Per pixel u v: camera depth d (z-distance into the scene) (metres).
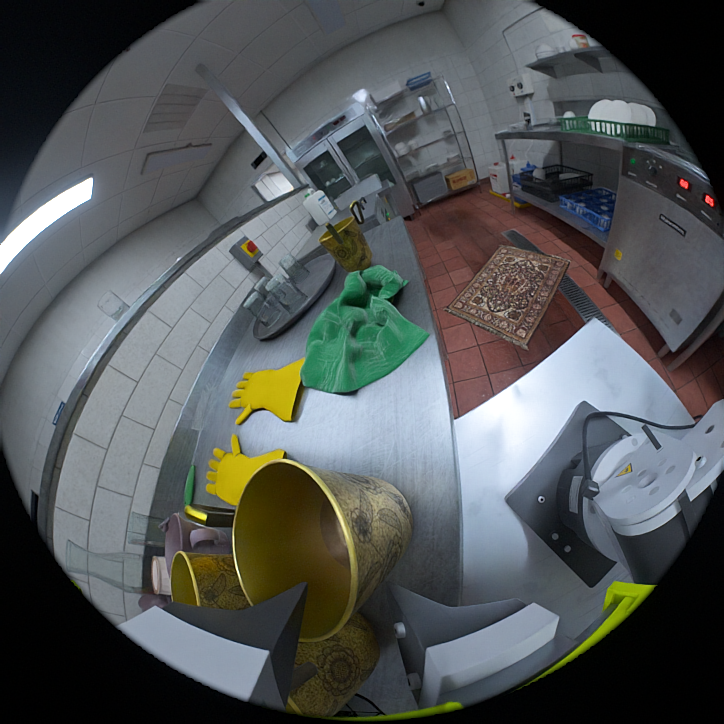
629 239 0.372
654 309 0.330
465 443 0.191
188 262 0.500
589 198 0.669
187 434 0.382
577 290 0.799
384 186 1.128
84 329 0.924
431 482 0.131
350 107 1.350
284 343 0.411
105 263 1.160
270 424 0.278
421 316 0.245
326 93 1.430
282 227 1.027
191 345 0.479
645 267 0.330
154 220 1.790
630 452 0.050
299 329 0.409
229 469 0.248
